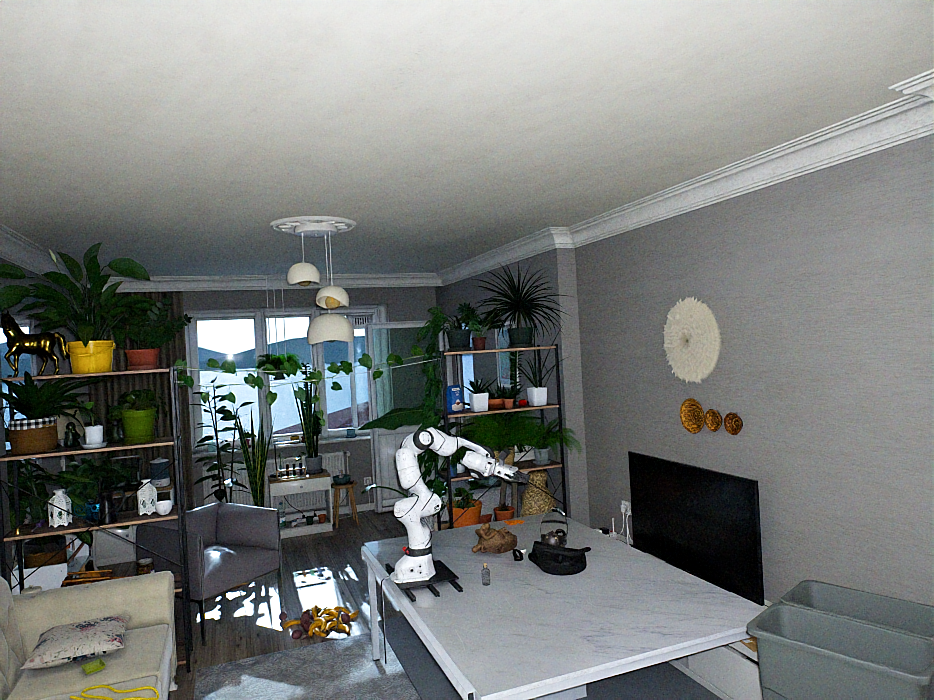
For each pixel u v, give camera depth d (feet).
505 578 10.217
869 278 8.845
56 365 12.228
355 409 24.461
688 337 12.079
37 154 8.229
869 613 7.591
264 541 15.303
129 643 10.567
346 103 7.100
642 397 13.875
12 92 6.351
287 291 23.445
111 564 19.422
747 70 6.799
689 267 12.254
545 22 5.537
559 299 16.032
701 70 6.733
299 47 5.745
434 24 5.467
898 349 8.515
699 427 12.114
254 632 14.078
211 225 13.185
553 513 13.900
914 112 7.983
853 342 9.122
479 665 7.493
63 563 12.835
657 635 7.998
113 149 8.197
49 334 12.193
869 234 8.811
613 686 9.729
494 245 17.954
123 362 20.639
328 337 13.443
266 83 6.465
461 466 15.009
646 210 13.166
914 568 8.469
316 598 15.836
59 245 14.446
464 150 9.049
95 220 12.153
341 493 23.598
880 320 8.728
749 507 10.356
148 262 17.601
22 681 9.517
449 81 6.662
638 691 9.555
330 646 13.136
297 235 13.674
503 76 6.611
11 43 5.397
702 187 11.534
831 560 9.653
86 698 8.910
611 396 15.005
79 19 5.082
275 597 16.049
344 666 12.269
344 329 13.607
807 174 9.688
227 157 8.779
